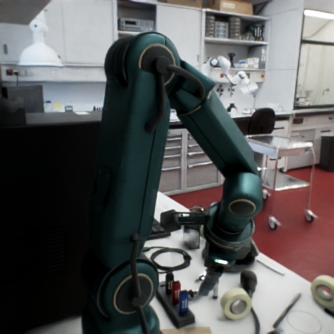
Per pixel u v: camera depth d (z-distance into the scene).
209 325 0.575
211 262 0.449
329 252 2.538
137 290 0.307
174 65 0.295
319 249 2.583
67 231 0.539
